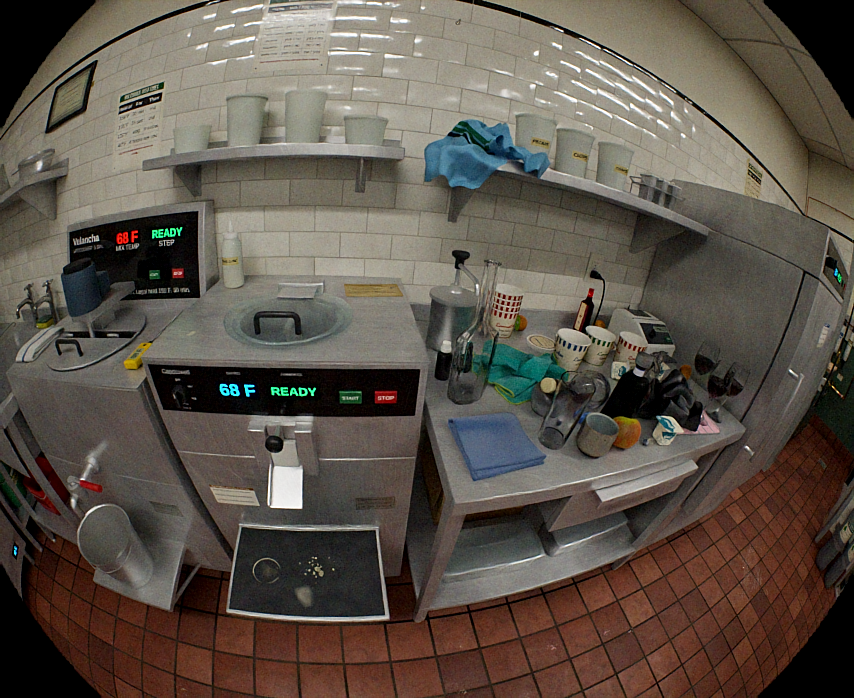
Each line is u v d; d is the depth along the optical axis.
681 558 1.140
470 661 0.814
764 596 0.735
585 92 0.801
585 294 1.177
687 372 0.904
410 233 0.960
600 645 0.826
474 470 0.540
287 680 0.648
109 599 0.599
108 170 0.620
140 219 0.681
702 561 1.092
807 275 0.491
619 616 0.930
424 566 0.997
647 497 0.698
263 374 0.541
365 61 0.683
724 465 0.782
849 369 1.578
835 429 1.719
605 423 0.618
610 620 0.921
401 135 0.813
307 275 0.954
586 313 1.111
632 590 1.035
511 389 0.761
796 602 0.530
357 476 0.709
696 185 0.873
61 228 0.630
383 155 0.697
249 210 0.828
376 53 0.675
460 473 0.546
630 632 0.850
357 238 0.937
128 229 0.678
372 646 0.840
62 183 0.553
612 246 1.097
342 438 0.644
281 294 0.741
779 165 0.996
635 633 0.840
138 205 0.716
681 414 0.644
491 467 0.549
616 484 0.597
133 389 0.478
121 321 0.664
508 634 0.913
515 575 0.980
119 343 0.574
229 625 0.771
